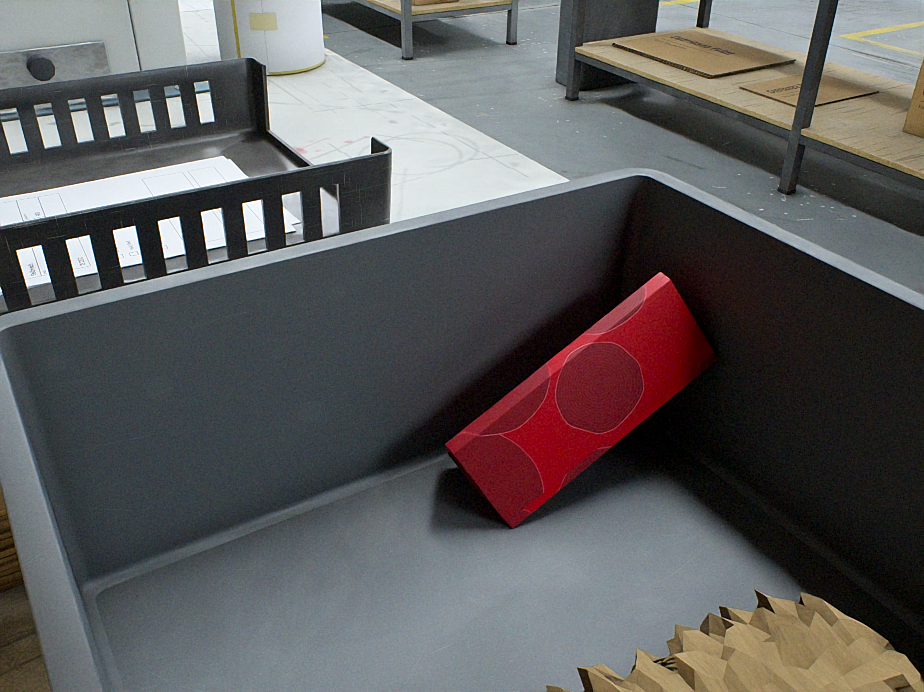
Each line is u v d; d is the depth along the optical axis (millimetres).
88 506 456
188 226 493
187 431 466
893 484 455
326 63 947
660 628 460
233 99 726
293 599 474
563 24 3736
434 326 523
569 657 444
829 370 470
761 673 393
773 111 2865
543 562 499
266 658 442
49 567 270
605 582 487
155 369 439
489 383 572
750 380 523
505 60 4194
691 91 3070
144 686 427
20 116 649
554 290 563
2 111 778
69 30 801
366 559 499
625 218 566
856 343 451
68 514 451
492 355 561
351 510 532
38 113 784
